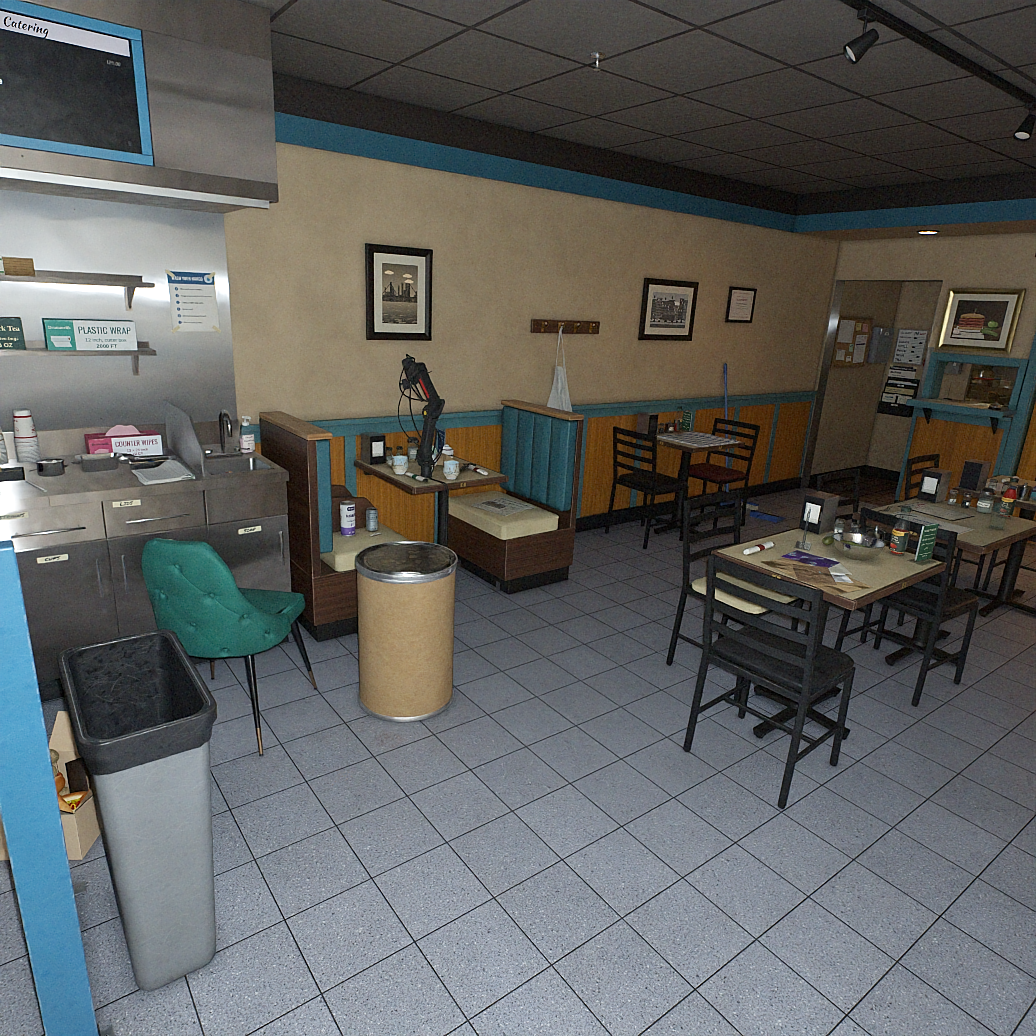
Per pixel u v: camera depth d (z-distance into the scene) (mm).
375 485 4298
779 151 4471
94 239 3131
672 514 5889
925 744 2933
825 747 2878
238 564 3176
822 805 2534
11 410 3115
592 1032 1701
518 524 4121
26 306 3049
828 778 2685
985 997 1839
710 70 3043
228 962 1832
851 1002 1808
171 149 2546
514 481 4668
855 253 6467
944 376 7236
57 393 3201
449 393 4453
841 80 3088
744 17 2484
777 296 6213
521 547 4179
